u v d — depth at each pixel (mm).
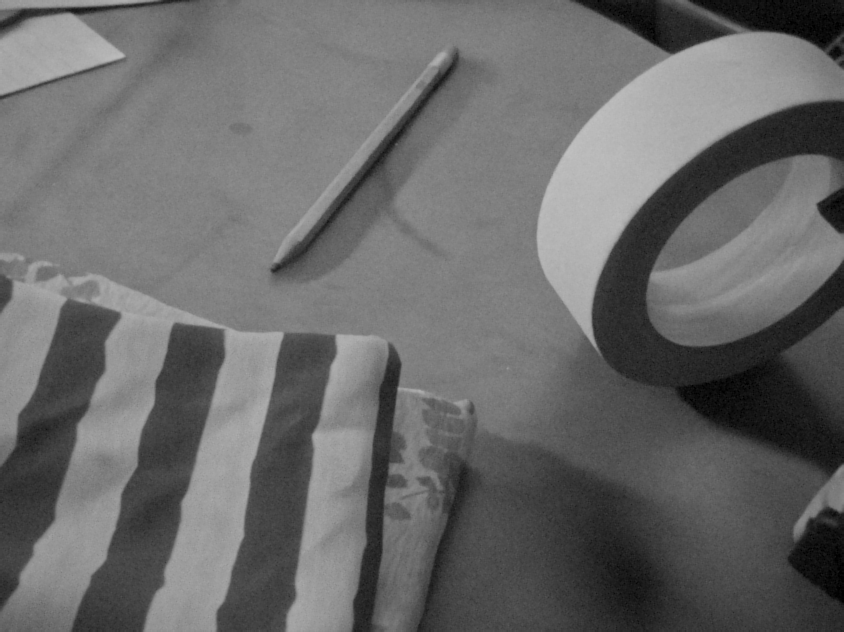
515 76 590
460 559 386
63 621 314
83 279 419
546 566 389
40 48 538
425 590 363
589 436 432
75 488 357
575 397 444
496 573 384
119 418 374
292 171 509
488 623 371
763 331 452
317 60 571
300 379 386
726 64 397
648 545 402
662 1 2119
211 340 396
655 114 393
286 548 345
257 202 491
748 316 453
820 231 447
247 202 490
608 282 402
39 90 519
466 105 565
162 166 497
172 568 339
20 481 355
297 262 470
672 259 511
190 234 471
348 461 362
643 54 625
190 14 580
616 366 433
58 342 389
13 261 418
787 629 388
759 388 464
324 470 360
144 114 519
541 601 380
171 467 365
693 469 429
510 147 548
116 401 378
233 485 360
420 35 602
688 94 392
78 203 473
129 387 383
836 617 395
